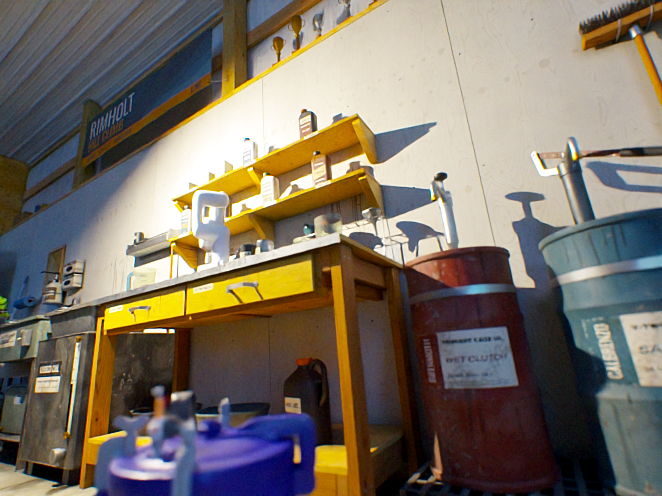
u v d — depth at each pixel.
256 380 1.918
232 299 1.315
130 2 3.079
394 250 1.628
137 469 0.504
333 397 1.651
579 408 1.164
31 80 3.813
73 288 3.254
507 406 0.937
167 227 2.682
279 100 2.285
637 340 0.807
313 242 1.144
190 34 3.399
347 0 2.189
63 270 3.525
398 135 1.750
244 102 2.481
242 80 2.722
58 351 1.982
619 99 1.279
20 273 4.144
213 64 3.095
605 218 0.878
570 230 0.938
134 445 0.601
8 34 3.283
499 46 1.563
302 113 1.942
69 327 2.054
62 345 1.970
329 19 2.451
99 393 1.750
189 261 2.341
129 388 1.980
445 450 0.992
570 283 0.944
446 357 1.021
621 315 0.834
